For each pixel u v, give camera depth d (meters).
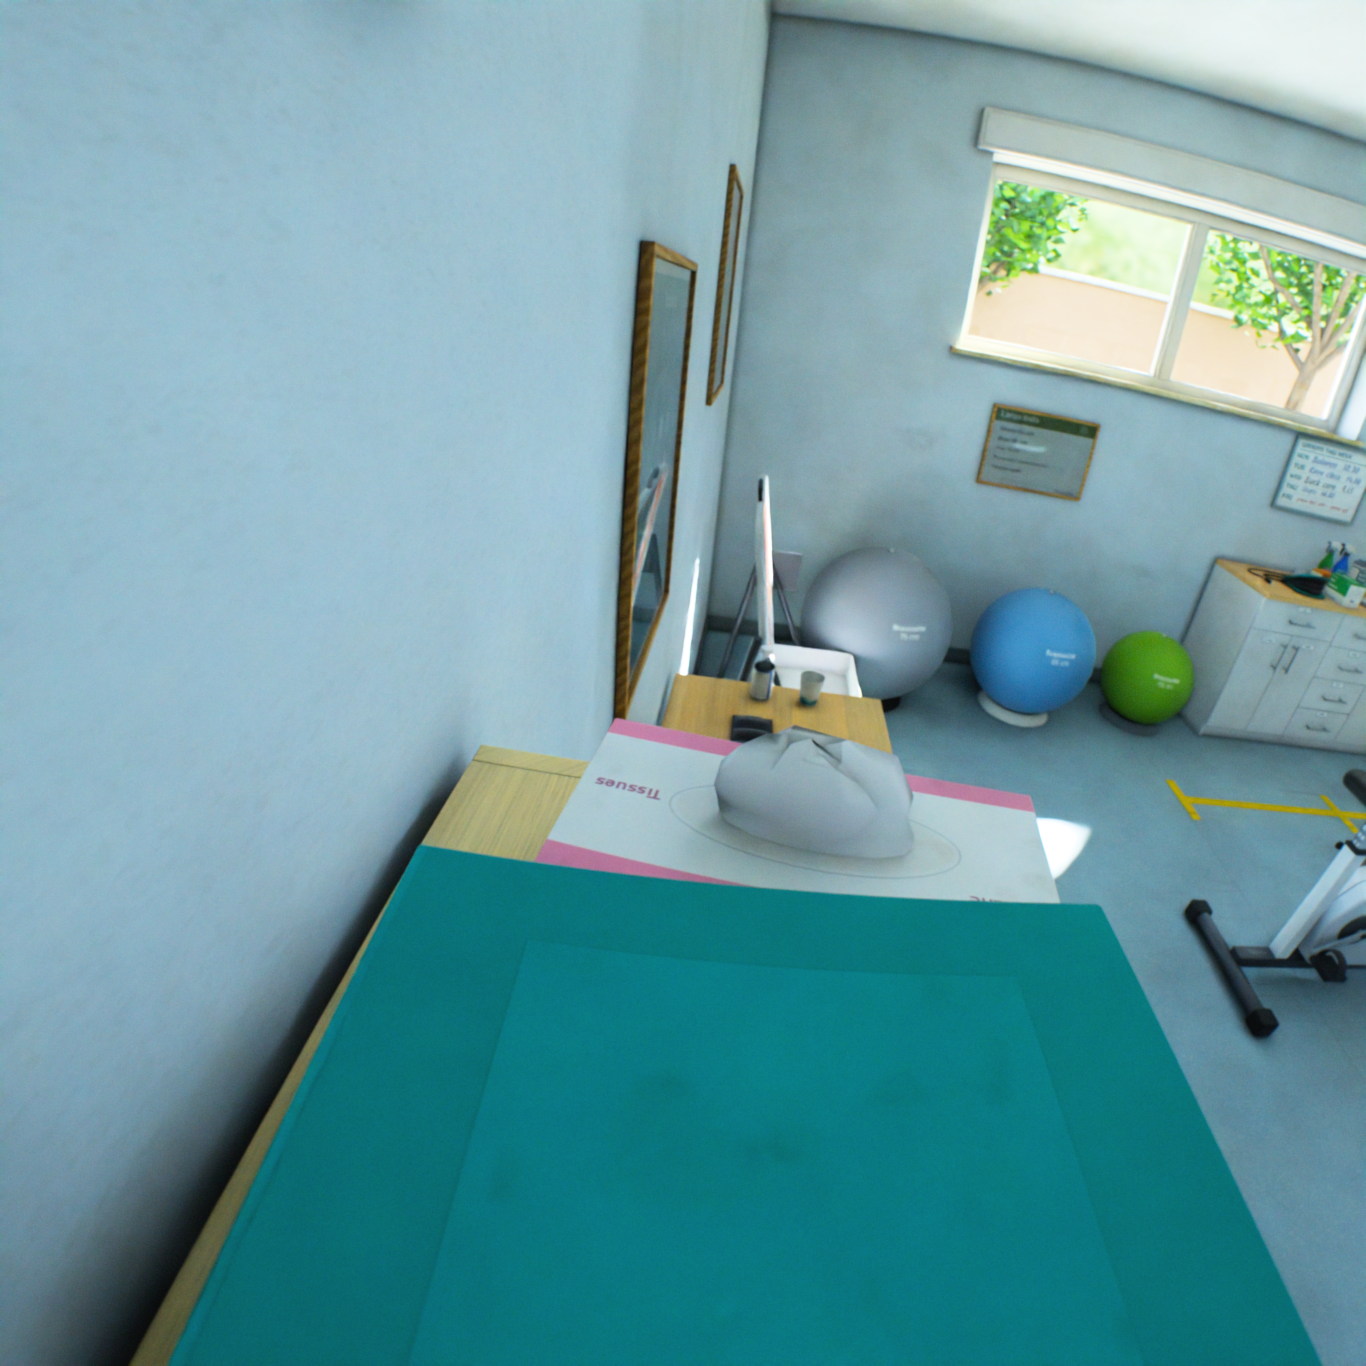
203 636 0.202
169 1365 0.081
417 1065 0.139
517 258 0.418
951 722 3.353
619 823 0.305
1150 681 3.199
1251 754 3.310
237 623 0.218
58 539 0.142
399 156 0.258
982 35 2.398
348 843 0.313
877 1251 0.113
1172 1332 0.098
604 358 0.704
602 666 0.952
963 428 3.317
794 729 0.294
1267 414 3.197
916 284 3.018
